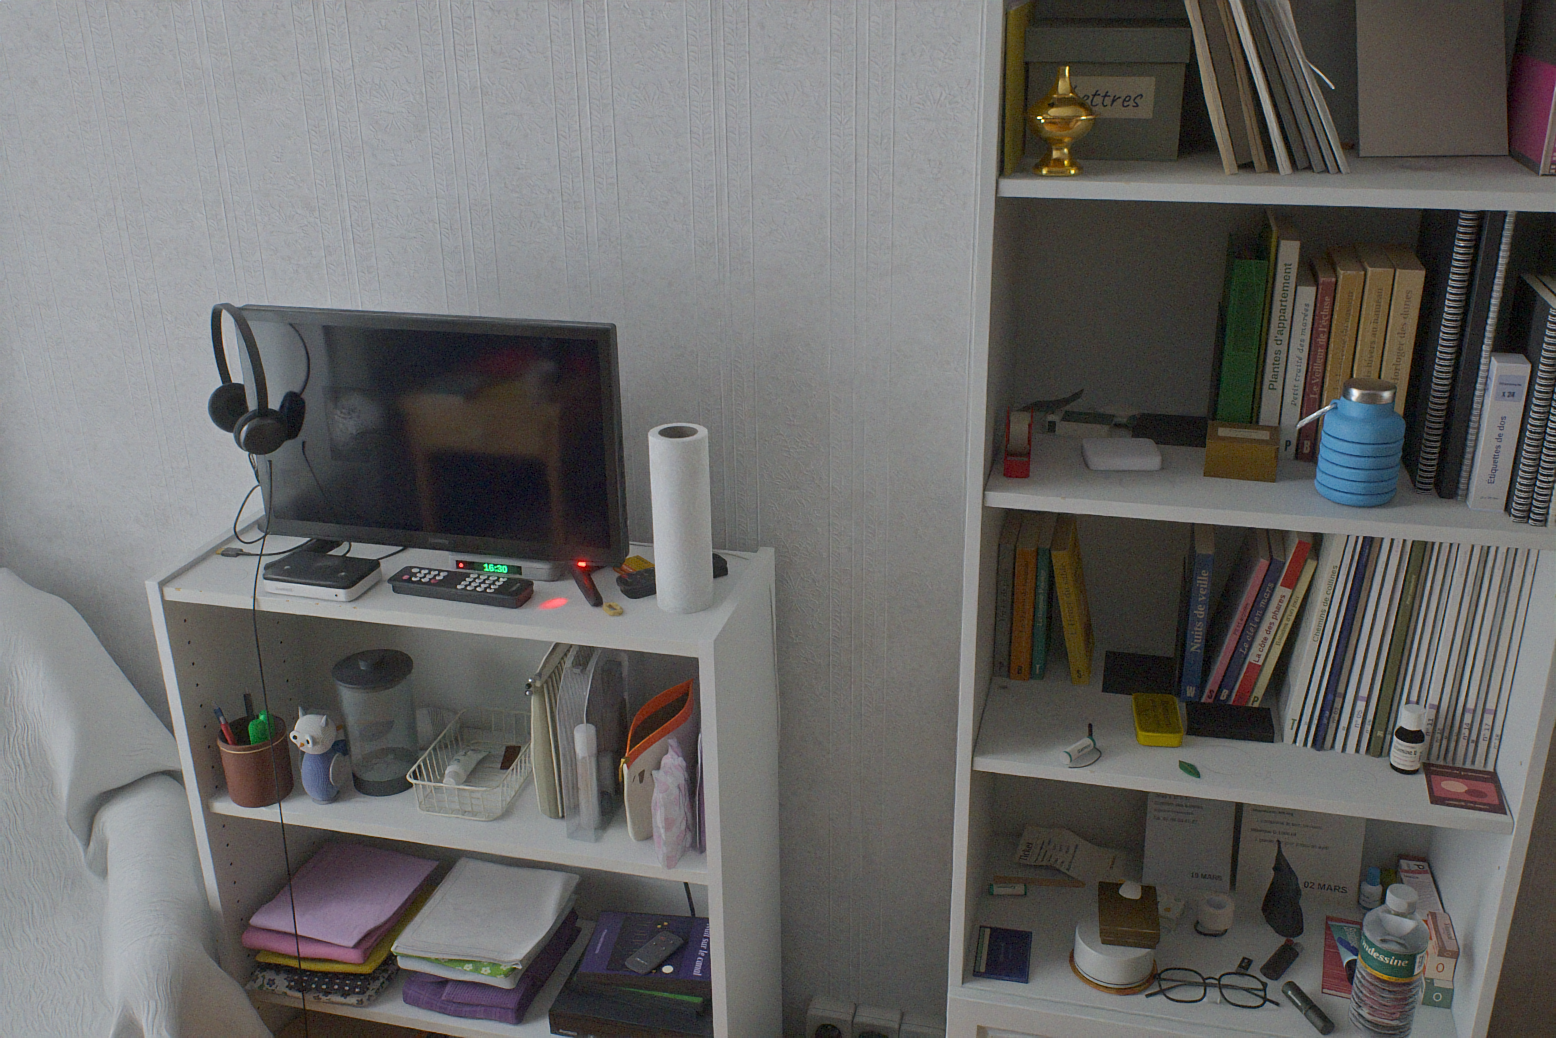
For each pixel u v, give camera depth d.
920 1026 2.153
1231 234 1.626
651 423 1.927
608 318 1.886
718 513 1.952
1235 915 1.823
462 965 1.972
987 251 1.380
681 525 1.695
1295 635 1.650
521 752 1.962
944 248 1.741
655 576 1.796
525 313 1.913
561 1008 1.972
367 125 1.869
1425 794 1.514
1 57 1.966
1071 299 1.698
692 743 1.914
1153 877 1.884
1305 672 1.576
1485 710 1.537
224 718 1.937
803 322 1.821
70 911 2.183
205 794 1.961
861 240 1.763
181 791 2.256
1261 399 1.540
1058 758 1.590
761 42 1.705
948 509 1.866
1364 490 1.406
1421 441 1.450
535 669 2.069
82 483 2.206
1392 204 1.278
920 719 1.993
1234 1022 1.645
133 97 1.939
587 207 1.836
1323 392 1.511
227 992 1.916
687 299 1.848
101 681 2.159
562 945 2.092
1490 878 1.539
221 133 1.926
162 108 1.934
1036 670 1.752
